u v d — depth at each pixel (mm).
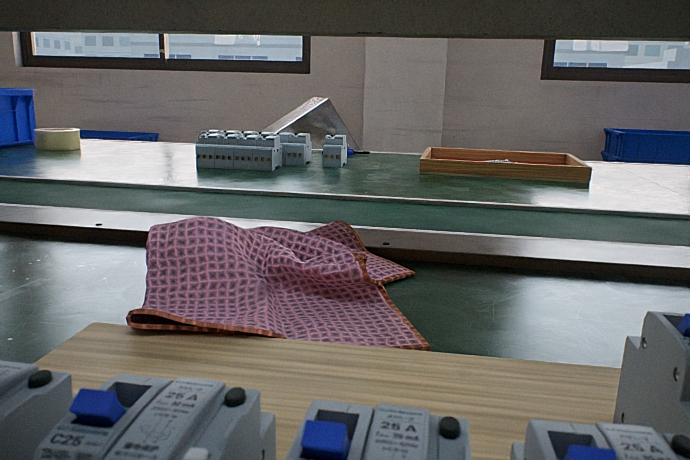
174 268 458
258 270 468
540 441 149
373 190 1005
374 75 3625
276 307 445
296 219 772
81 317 435
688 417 202
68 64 4255
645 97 3630
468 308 474
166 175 1104
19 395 171
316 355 344
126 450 142
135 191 936
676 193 1061
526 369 334
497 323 445
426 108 3621
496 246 619
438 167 1205
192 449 144
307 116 2248
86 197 878
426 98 3607
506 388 312
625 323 452
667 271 564
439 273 562
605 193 1040
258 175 1135
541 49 3660
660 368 229
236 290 449
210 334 369
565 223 792
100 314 441
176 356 338
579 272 577
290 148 1283
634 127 3680
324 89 3931
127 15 610
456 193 998
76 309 450
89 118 4247
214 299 445
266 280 487
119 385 173
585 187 1100
